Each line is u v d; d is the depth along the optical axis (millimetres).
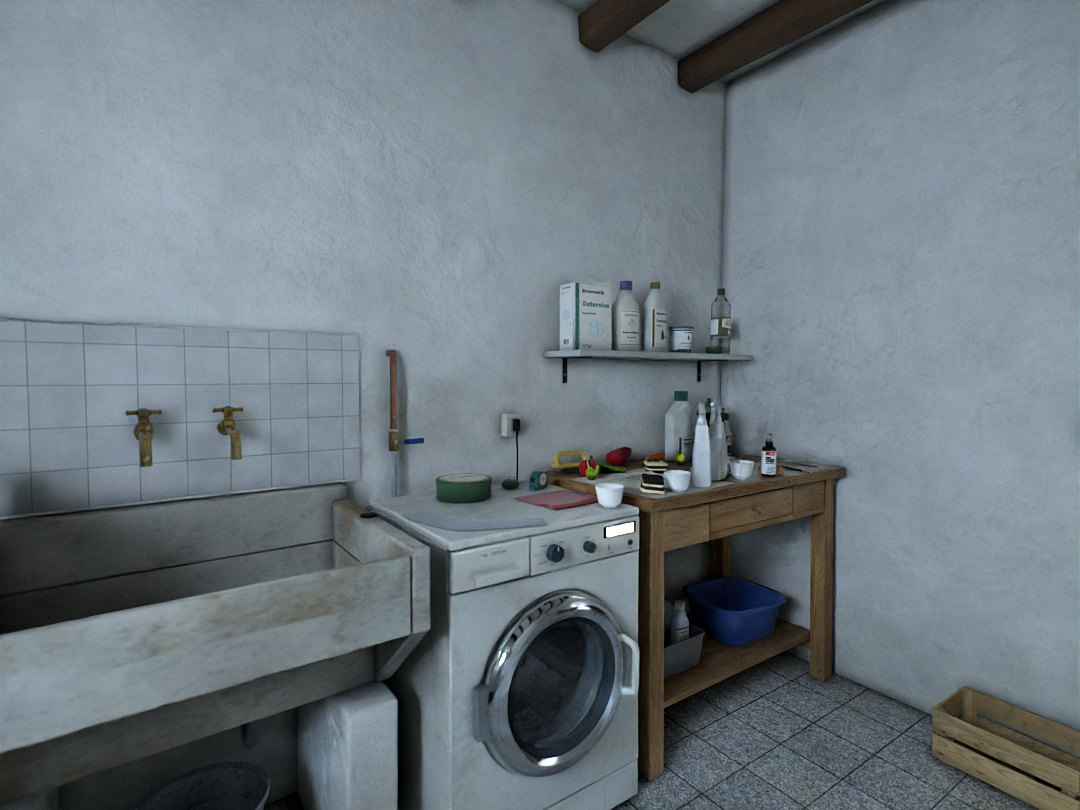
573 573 1521
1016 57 1884
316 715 1518
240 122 1582
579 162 2259
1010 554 1920
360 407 1792
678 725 2038
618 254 2397
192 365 1525
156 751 1178
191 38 1515
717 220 2761
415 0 1856
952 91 2024
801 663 2478
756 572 2686
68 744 1099
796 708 2148
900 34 2154
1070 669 1815
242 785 1459
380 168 1807
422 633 1255
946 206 2041
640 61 2428
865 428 2274
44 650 887
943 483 2067
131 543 1433
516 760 1377
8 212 1327
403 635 1216
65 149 1379
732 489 1902
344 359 1750
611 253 2374
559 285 2223
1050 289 1825
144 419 1420
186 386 1519
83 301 1405
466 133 1973
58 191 1374
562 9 2188
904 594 2179
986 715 1990
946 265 2044
